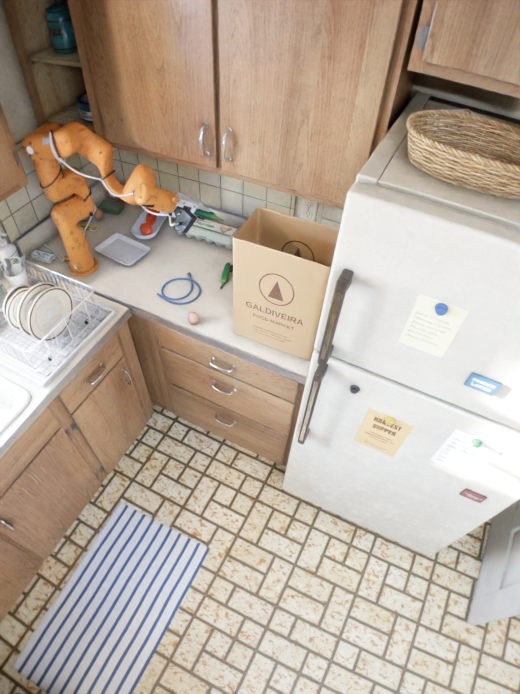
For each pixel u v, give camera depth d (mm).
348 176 1201
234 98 1180
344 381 1221
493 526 1994
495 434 1086
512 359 895
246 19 1005
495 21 785
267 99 1141
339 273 953
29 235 1793
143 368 2091
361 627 1763
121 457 2110
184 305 1668
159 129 1372
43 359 1471
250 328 1523
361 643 1722
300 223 1330
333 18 921
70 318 1528
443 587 1867
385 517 1742
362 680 1632
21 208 1712
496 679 1621
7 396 1445
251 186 1746
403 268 866
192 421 2229
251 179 1377
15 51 1397
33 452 1458
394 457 1385
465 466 1243
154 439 2309
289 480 1909
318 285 1239
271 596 1839
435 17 830
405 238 815
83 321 1558
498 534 1894
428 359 1012
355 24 911
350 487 1686
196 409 2100
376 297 953
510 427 1061
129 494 2112
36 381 1401
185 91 1230
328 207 1655
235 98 1179
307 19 947
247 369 1630
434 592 1853
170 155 1431
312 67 1026
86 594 1807
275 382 1606
